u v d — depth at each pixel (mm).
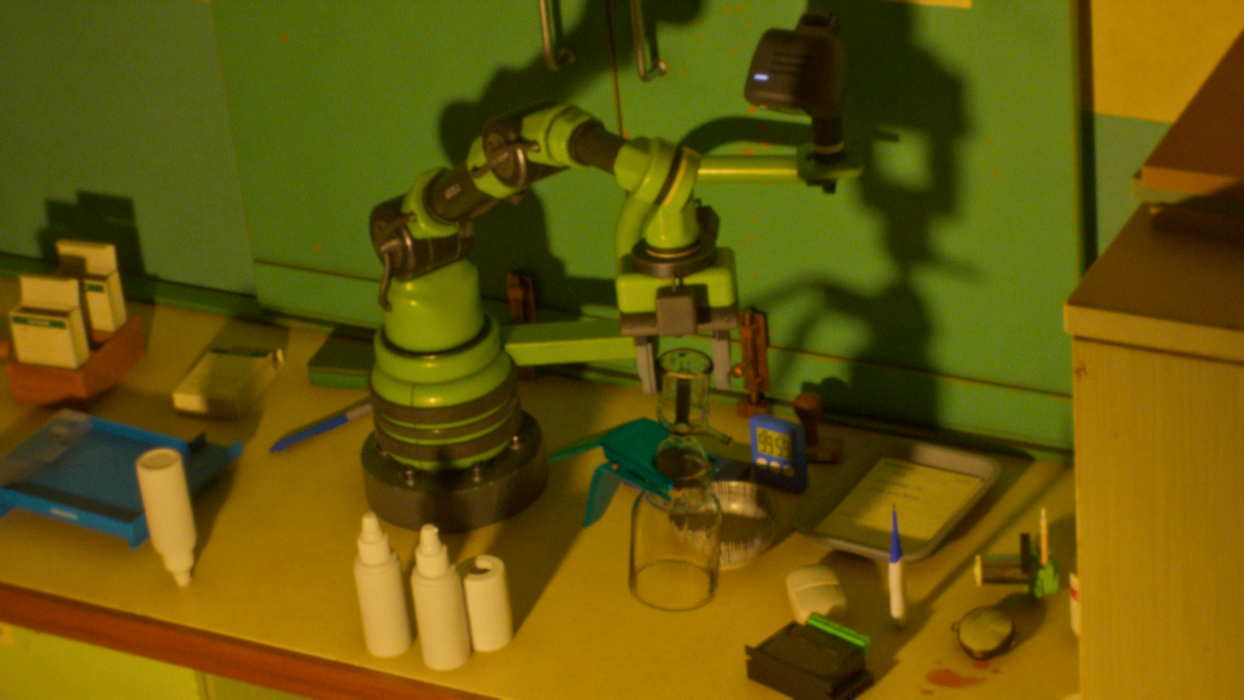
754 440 2986
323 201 3279
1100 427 1676
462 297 2933
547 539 2959
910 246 2962
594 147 2586
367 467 3014
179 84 3344
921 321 2997
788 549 2906
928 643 2752
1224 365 1622
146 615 2910
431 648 2775
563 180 3117
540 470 3021
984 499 2949
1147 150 2835
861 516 2928
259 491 3085
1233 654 1706
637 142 2547
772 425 2965
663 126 3029
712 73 2973
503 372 2973
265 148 3281
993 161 2874
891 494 2956
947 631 2766
